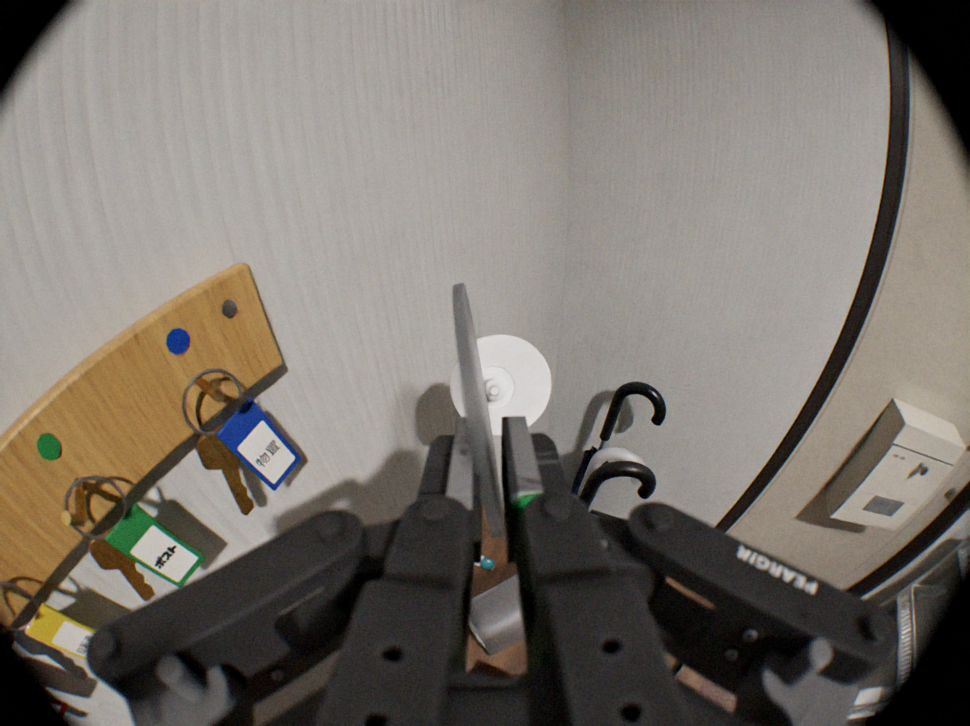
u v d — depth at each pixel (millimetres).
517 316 434
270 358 138
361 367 211
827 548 574
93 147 50
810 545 610
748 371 496
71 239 55
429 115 194
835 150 233
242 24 73
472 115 235
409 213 211
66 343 62
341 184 157
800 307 388
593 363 669
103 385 71
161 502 104
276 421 161
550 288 537
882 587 406
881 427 363
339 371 195
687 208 426
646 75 340
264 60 92
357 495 236
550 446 88
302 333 164
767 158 312
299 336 163
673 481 716
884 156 175
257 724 148
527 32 263
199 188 95
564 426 801
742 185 358
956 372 195
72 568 57
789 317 408
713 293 471
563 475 76
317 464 194
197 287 102
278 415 161
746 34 216
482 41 209
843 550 536
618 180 460
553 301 572
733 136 325
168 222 89
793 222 335
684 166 393
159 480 103
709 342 516
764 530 690
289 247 143
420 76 173
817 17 122
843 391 423
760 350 465
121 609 75
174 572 91
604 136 430
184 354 100
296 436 175
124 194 69
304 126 125
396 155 183
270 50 91
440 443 92
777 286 399
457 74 201
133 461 84
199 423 111
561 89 386
